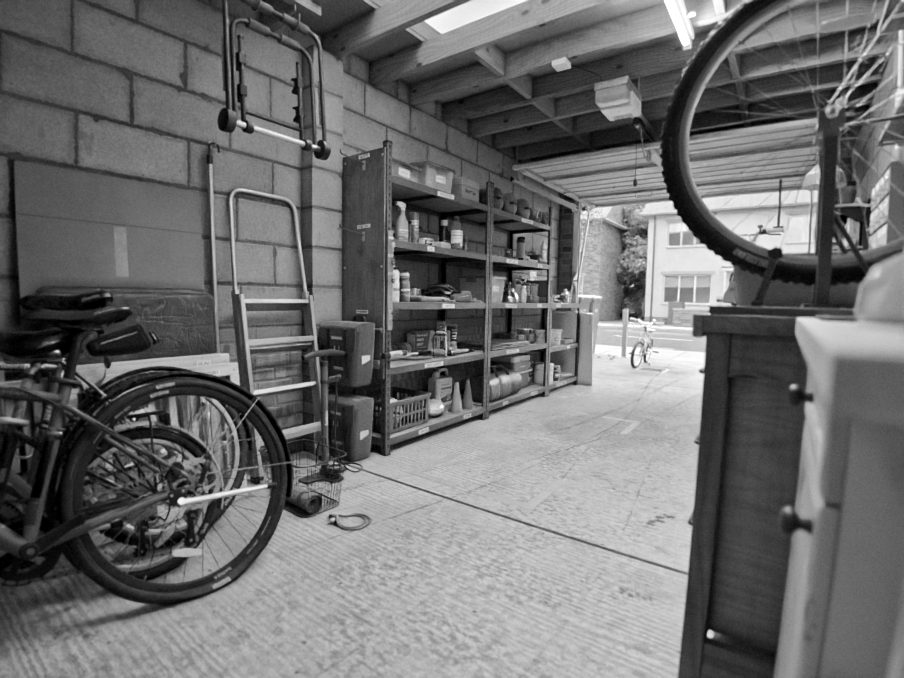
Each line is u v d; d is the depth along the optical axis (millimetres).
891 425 411
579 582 1506
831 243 848
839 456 437
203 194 2213
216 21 2192
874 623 423
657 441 3072
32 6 1628
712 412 940
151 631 1225
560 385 4755
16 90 1618
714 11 2196
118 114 1896
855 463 428
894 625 413
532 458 2717
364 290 2711
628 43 2474
